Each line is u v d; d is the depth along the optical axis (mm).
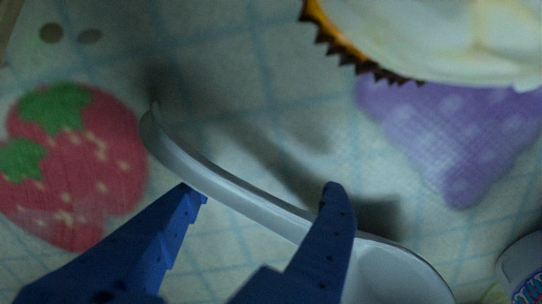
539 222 160
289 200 140
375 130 121
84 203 136
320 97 112
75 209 138
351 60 69
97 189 132
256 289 56
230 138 121
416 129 122
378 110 116
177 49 101
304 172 132
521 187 143
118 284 69
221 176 101
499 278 175
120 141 119
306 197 140
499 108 118
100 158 123
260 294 55
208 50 101
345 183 136
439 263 174
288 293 56
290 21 97
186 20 96
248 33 99
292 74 107
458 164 133
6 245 152
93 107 110
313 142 123
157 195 135
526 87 53
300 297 56
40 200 135
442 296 138
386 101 114
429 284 143
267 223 119
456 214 151
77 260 74
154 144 100
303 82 109
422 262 133
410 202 144
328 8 57
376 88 111
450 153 129
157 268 88
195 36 99
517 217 156
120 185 131
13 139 116
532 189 145
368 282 158
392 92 113
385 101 114
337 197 105
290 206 116
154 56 101
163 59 102
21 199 134
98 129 116
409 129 122
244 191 109
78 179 129
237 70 106
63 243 151
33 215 140
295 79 108
